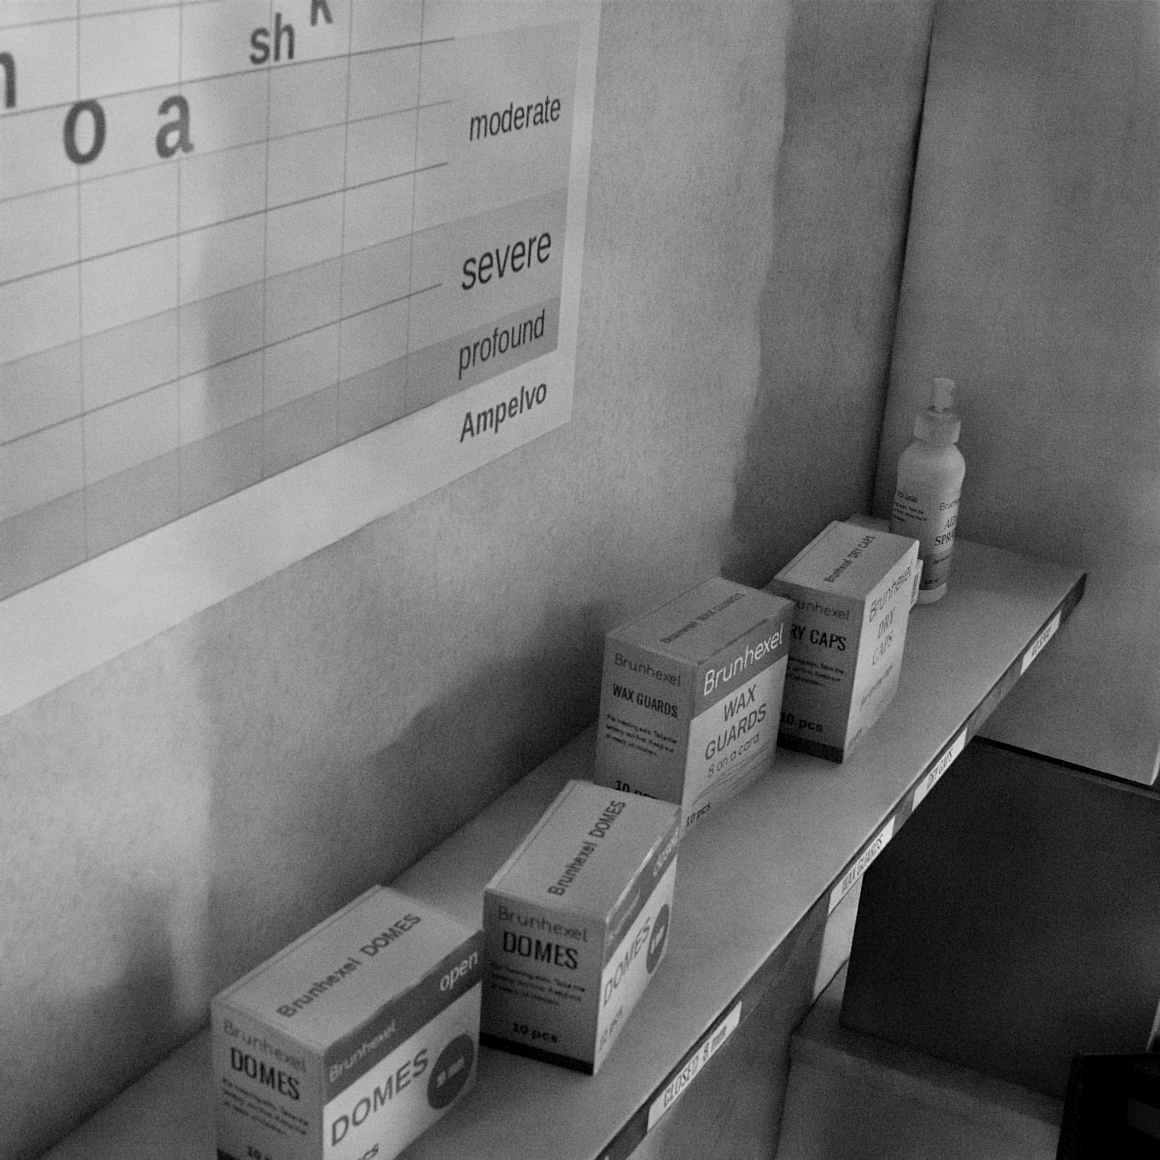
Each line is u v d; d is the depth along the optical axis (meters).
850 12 1.087
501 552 0.870
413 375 0.759
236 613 0.695
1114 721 1.308
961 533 1.319
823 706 0.970
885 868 1.472
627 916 0.726
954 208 1.246
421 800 0.861
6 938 0.619
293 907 0.783
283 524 0.704
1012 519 1.297
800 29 1.027
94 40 0.548
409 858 0.865
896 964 1.496
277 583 0.714
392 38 0.685
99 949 0.668
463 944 0.677
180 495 0.644
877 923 1.492
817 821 0.923
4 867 0.610
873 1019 1.524
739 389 1.078
